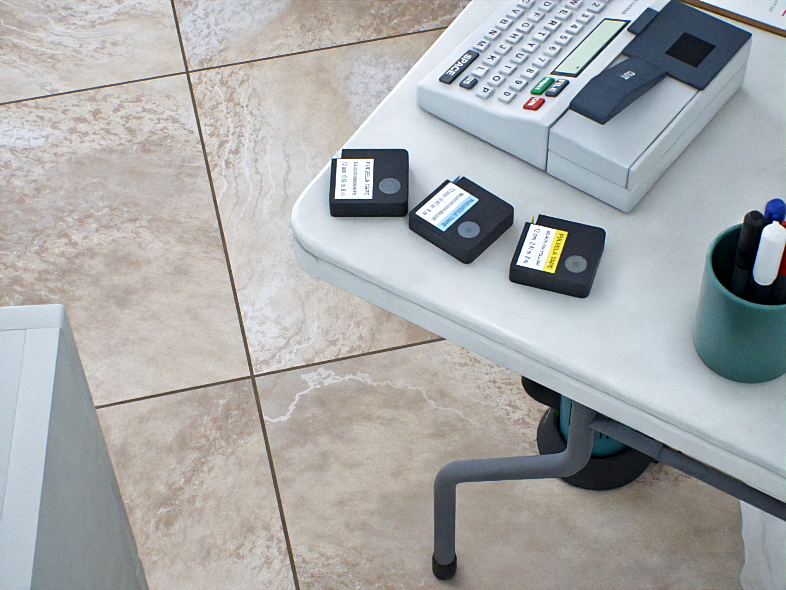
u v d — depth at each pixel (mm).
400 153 1298
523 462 1618
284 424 2045
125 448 2028
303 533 1942
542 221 1247
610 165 1241
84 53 2505
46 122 2408
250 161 2346
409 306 1245
